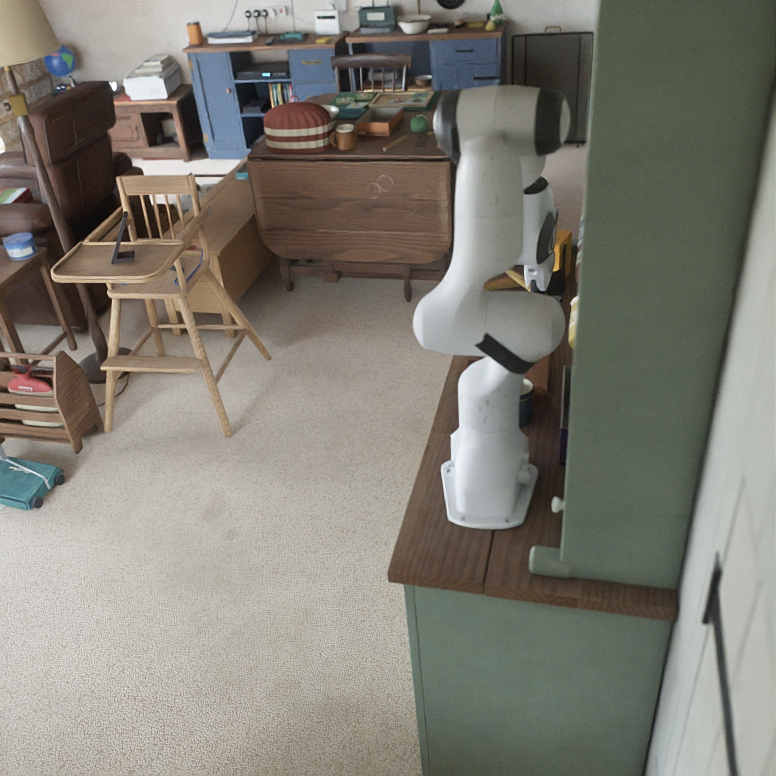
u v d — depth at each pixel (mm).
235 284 3766
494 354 1334
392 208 3615
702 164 900
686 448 1127
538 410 1692
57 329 4015
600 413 1128
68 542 2768
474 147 1223
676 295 998
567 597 1304
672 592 1288
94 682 2293
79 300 3841
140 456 3123
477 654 1479
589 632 1369
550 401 1679
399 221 3644
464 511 1456
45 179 3157
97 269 2752
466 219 1253
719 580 962
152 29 5842
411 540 1430
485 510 1439
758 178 898
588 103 5339
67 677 2315
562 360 1849
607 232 973
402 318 3811
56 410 3108
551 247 1647
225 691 2232
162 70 5696
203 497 2897
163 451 3136
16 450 3224
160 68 5685
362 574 2536
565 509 1248
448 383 1814
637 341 1049
